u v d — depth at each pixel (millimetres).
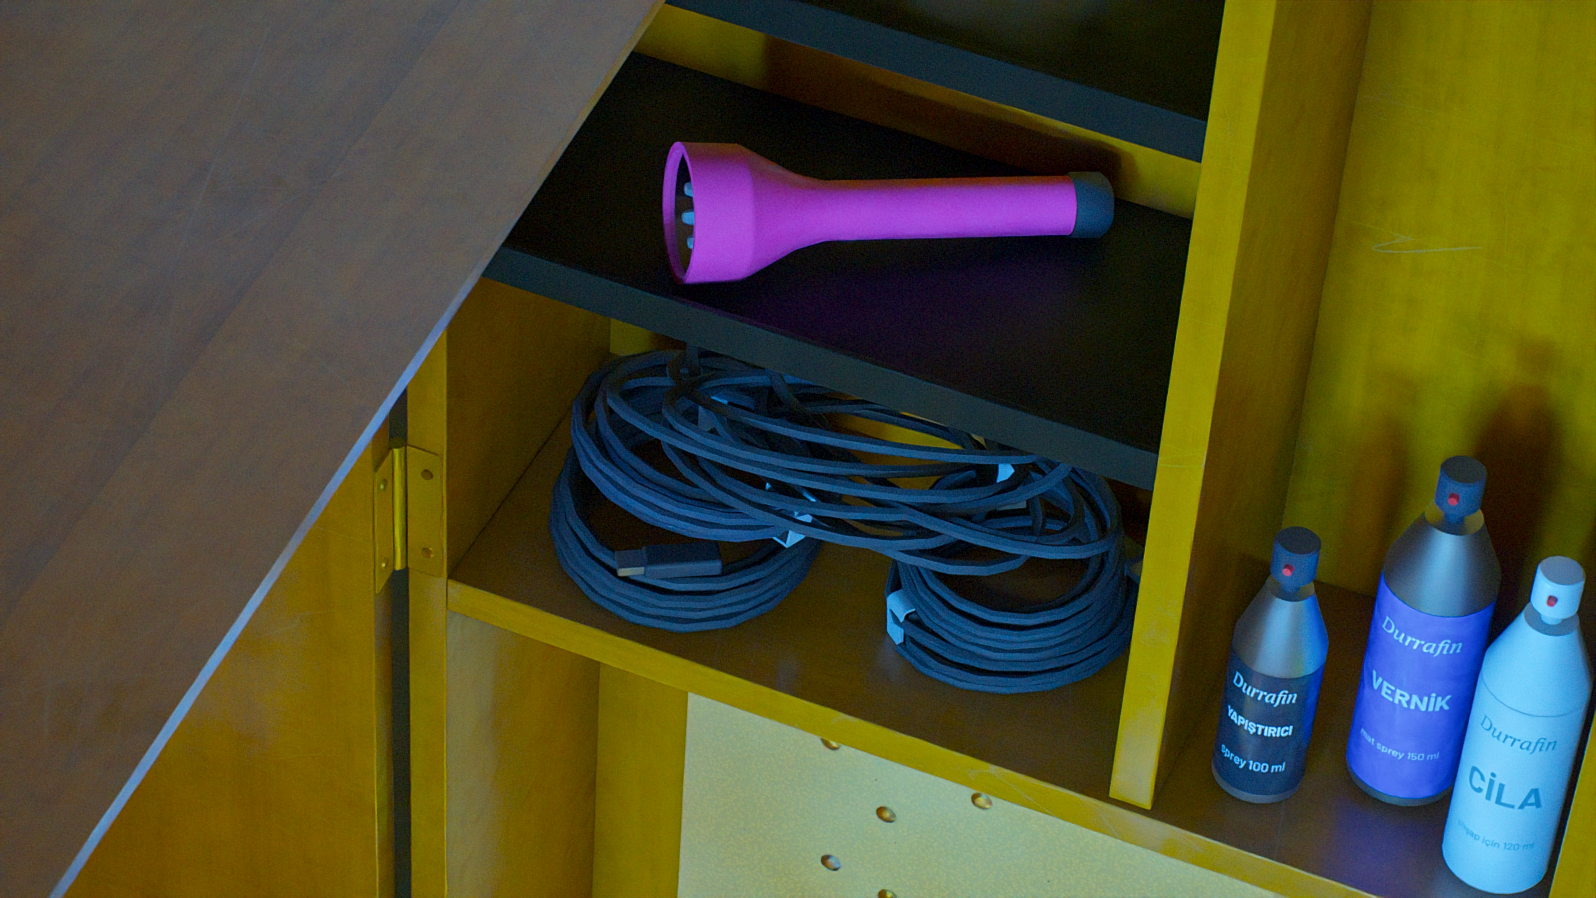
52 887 891
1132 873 1970
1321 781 1744
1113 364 1671
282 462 991
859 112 1776
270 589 1814
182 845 1943
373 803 1878
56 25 1113
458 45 1112
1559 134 1644
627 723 2066
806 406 1803
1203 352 1569
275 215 1060
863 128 1774
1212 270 1544
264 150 1079
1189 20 1576
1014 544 1720
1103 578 1755
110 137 1080
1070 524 1767
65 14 1116
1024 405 1651
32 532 972
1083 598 1747
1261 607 1676
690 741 2037
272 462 991
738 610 1783
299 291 1036
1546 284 1689
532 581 1807
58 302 1032
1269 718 1696
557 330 1842
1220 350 1565
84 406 1004
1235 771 1722
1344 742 1761
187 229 1054
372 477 1751
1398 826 1727
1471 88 1647
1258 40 1475
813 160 1757
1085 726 1760
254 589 959
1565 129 1641
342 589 1798
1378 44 1652
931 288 1700
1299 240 1648
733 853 2074
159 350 1020
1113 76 1548
